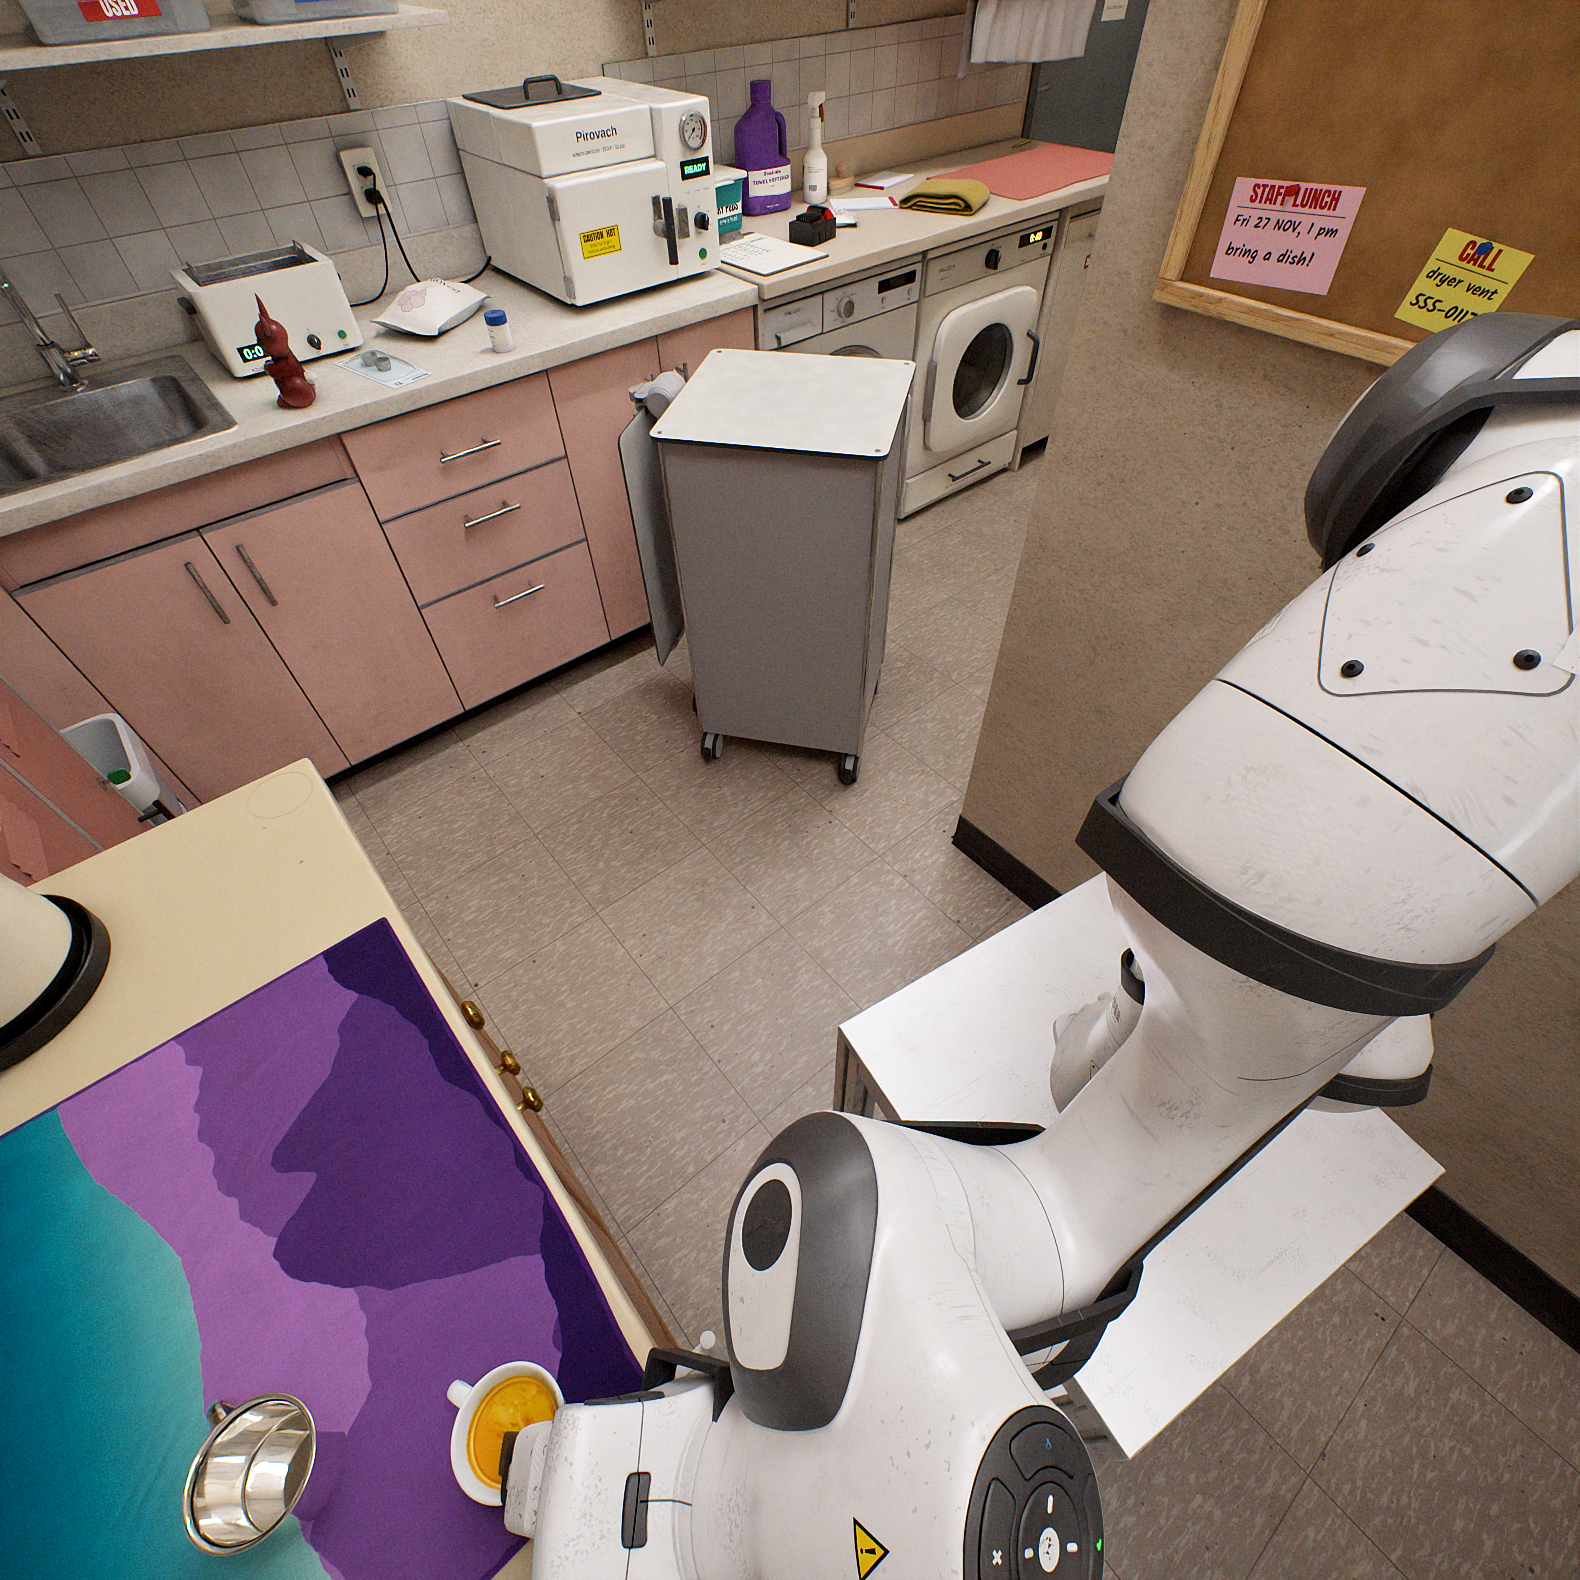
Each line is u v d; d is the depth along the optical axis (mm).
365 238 1863
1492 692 195
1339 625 221
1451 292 743
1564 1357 1231
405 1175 591
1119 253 967
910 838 1929
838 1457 258
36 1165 602
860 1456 252
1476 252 710
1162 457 1052
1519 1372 1220
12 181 1479
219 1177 593
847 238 2123
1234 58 775
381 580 1769
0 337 1576
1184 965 248
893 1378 260
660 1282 1327
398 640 1878
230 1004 686
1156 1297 688
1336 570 238
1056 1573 234
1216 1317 678
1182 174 875
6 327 1574
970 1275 290
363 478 1623
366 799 2057
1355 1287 1298
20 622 1402
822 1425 265
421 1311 533
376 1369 513
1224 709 240
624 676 2354
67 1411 503
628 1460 304
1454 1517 1115
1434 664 201
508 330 1660
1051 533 1251
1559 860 203
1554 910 955
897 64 2450
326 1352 520
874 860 1889
